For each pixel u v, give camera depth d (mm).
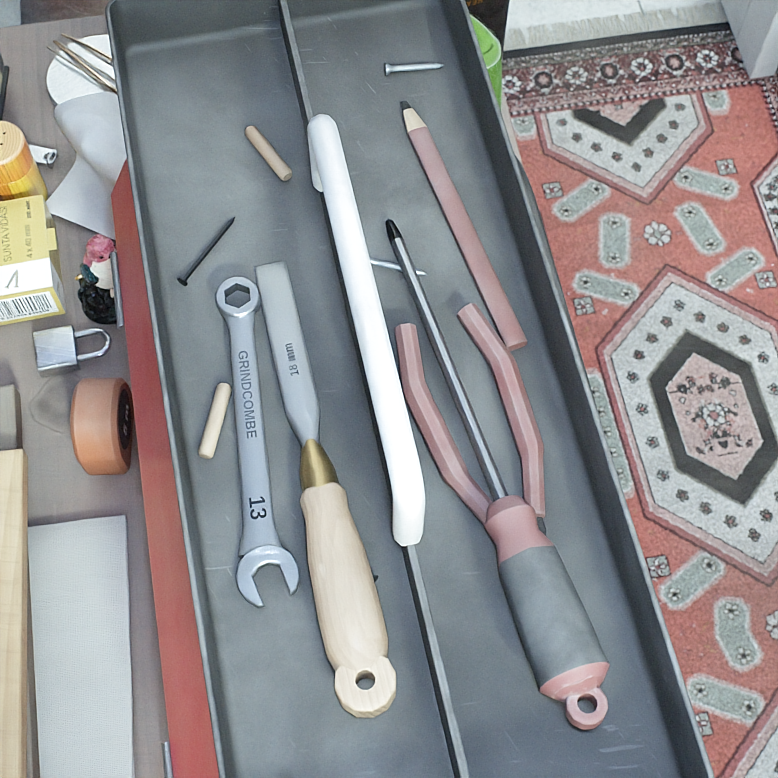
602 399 1800
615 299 1875
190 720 662
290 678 549
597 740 538
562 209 1948
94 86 1145
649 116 2031
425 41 714
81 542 948
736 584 1675
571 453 599
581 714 509
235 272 644
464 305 636
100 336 1039
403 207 663
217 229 656
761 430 1778
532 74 2070
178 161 675
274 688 547
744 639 1642
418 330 629
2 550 902
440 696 521
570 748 536
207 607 555
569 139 2009
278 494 589
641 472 1748
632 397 1801
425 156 669
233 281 625
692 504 1727
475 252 642
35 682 899
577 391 582
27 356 1030
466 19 669
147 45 709
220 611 563
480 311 622
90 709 891
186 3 688
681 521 1716
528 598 528
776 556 1693
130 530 962
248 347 612
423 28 719
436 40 715
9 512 915
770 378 1815
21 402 1011
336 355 622
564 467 596
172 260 647
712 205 1952
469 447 600
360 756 535
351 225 550
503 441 601
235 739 537
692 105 2041
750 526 1713
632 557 542
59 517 966
